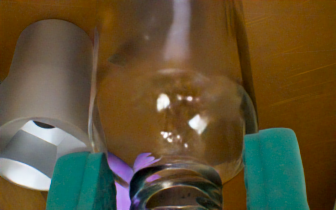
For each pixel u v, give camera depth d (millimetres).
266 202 152
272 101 272
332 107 274
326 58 259
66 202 162
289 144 167
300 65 261
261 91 268
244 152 171
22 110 210
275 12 246
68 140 232
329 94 270
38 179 227
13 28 248
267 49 256
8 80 223
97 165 172
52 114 209
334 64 261
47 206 164
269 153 164
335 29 251
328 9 246
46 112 209
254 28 250
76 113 214
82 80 224
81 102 218
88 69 235
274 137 169
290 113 276
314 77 265
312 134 283
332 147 288
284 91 269
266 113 276
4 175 224
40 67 221
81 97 219
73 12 244
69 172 170
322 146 288
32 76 219
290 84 267
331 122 279
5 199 263
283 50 256
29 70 221
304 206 151
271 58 259
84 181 168
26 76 220
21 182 226
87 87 224
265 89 268
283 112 276
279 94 270
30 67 222
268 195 153
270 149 165
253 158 165
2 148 219
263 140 169
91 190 165
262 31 251
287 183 156
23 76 220
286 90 268
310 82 266
